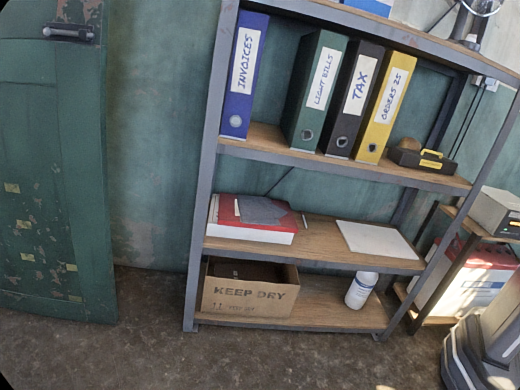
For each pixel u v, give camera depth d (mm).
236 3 584
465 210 903
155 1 828
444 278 1131
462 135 1130
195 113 1008
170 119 1011
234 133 739
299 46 886
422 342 1246
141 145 1046
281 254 930
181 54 912
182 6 843
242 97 698
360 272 1181
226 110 710
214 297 1028
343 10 609
